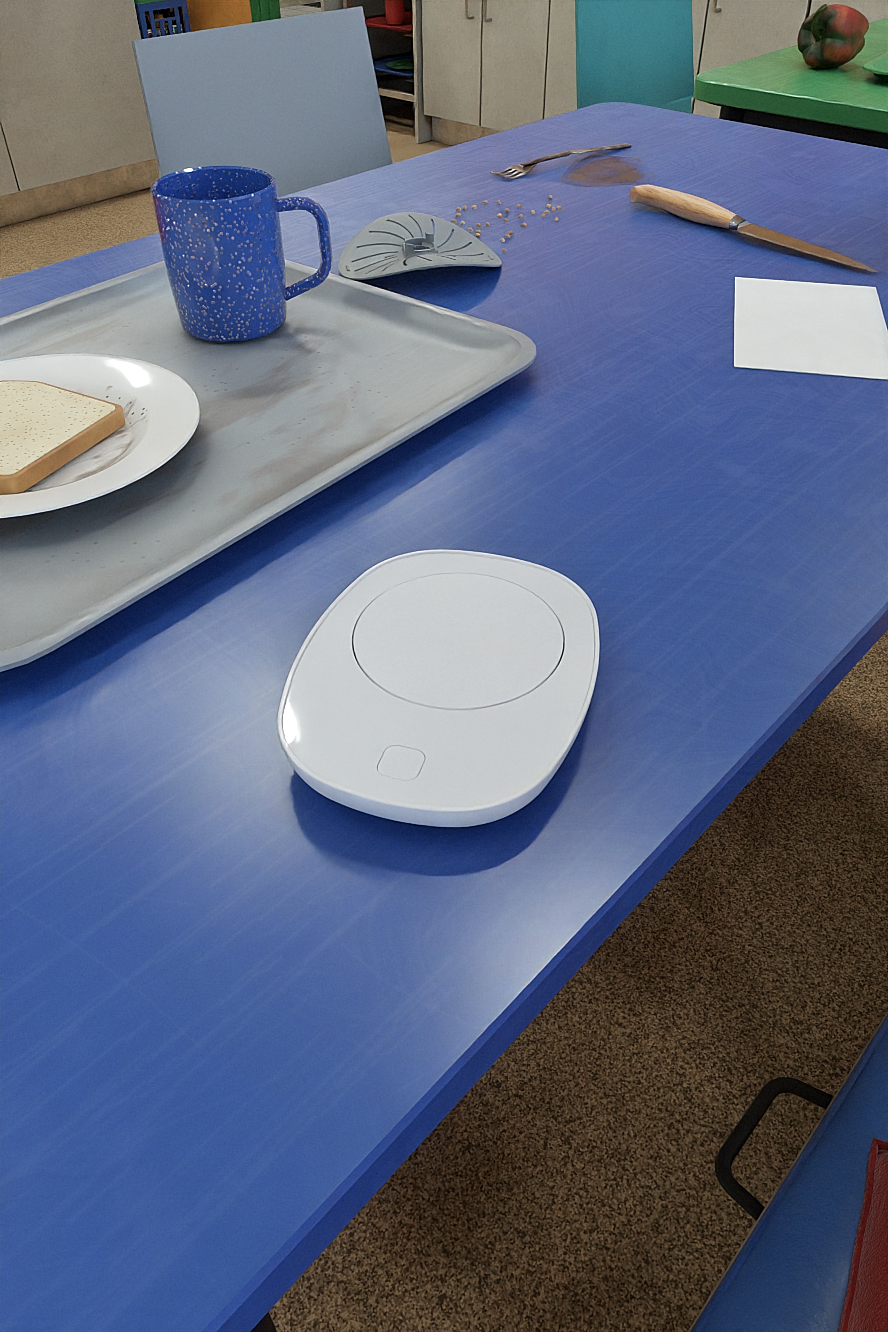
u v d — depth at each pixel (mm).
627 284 748
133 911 326
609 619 441
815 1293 491
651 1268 900
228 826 353
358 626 406
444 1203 943
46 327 676
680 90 1808
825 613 443
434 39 3612
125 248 816
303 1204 257
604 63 1636
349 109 1307
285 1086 281
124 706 400
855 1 2642
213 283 627
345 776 344
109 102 3162
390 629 404
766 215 870
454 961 311
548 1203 942
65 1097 279
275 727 391
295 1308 878
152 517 501
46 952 315
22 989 305
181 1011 299
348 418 581
